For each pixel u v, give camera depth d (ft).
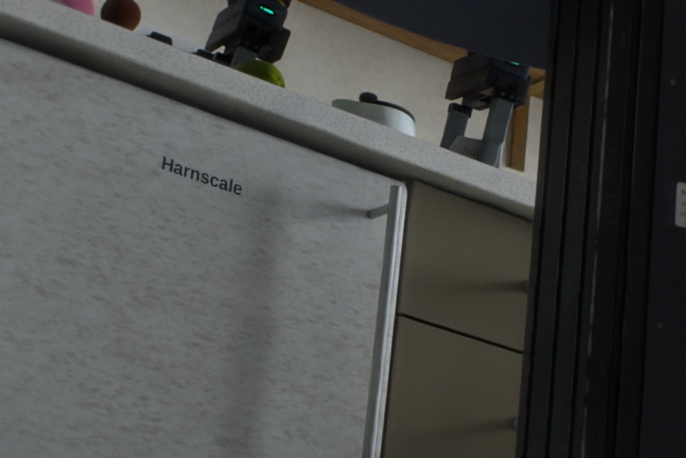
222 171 6.059
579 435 4.133
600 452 4.118
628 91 4.433
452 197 6.605
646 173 4.364
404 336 6.350
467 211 6.629
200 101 6.127
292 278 6.117
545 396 4.350
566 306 4.346
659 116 4.413
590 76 4.498
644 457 4.142
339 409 6.104
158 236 5.871
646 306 4.261
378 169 6.506
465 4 5.538
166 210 5.908
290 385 6.019
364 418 6.151
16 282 5.563
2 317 5.513
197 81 6.007
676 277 4.302
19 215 5.618
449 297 6.497
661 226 4.328
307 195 6.225
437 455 6.315
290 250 6.137
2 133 5.648
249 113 6.175
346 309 6.209
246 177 6.105
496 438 6.472
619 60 4.430
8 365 5.489
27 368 5.521
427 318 6.423
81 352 5.631
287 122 6.210
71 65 5.841
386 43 8.720
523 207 6.692
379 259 6.332
